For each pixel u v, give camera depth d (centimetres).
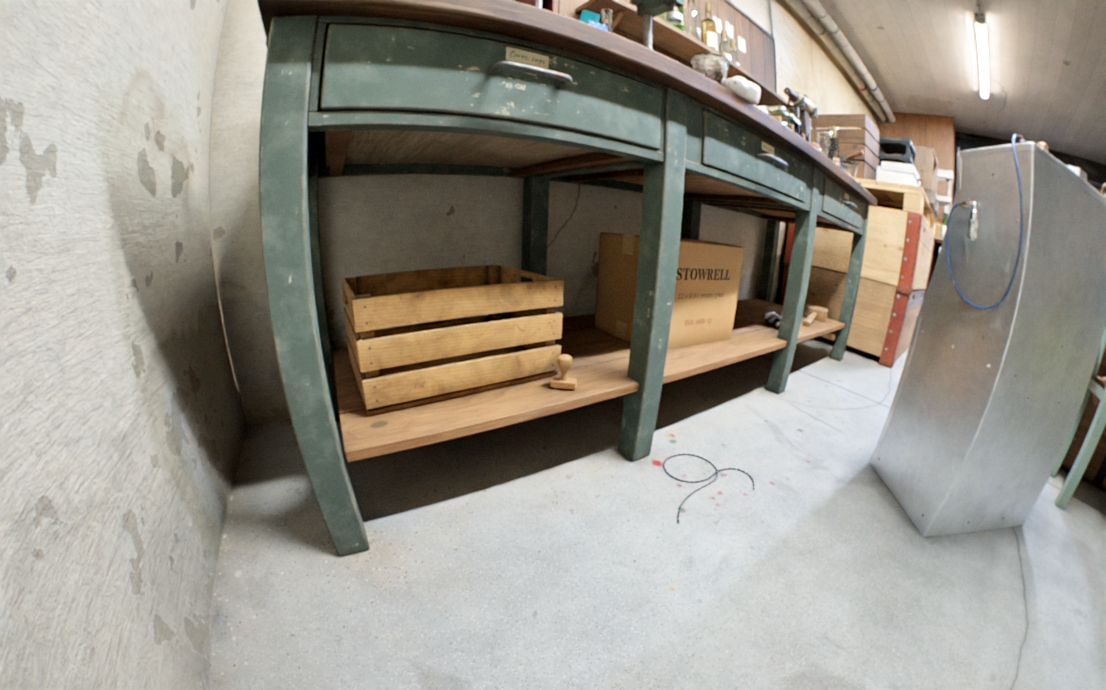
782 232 202.2
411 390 64.7
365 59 34.6
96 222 23.4
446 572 55.2
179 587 31.1
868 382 137.2
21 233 10.9
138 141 29.9
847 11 134.6
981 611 31.4
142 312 36.9
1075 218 23.7
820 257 183.3
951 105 178.1
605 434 98.9
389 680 36.0
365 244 94.2
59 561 11.9
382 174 85.7
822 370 149.7
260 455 77.7
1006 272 37.1
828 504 68.6
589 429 101.1
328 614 43.6
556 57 46.8
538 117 49.2
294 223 37.8
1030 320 34.3
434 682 36.9
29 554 8.6
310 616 42.4
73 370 20.0
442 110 42.4
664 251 70.5
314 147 71.6
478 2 35.3
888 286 151.4
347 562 53.9
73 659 8.3
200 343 61.5
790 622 43.6
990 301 42.0
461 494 74.2
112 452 25.4
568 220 124.9
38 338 14.5
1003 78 99.1
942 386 56.3
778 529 63.6
